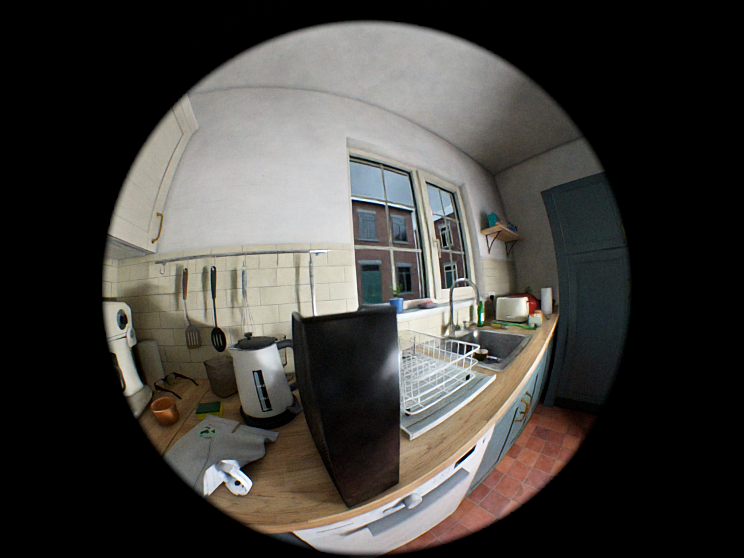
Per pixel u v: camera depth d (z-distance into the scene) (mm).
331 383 139
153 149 203
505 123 860
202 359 487
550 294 975
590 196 488
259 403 313
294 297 684
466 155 1456
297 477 180
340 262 776
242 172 587
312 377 131
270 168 647
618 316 368
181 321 456
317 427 164
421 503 197
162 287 415
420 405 372
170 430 160
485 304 1300
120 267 272
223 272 557
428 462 209
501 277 1489
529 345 588
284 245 673
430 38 292
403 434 300
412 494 196
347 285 785
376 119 936
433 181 1213
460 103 808
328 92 770
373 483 151
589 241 590
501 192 1716
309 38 290
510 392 341
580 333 684
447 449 230
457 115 949
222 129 502
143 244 305
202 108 398
